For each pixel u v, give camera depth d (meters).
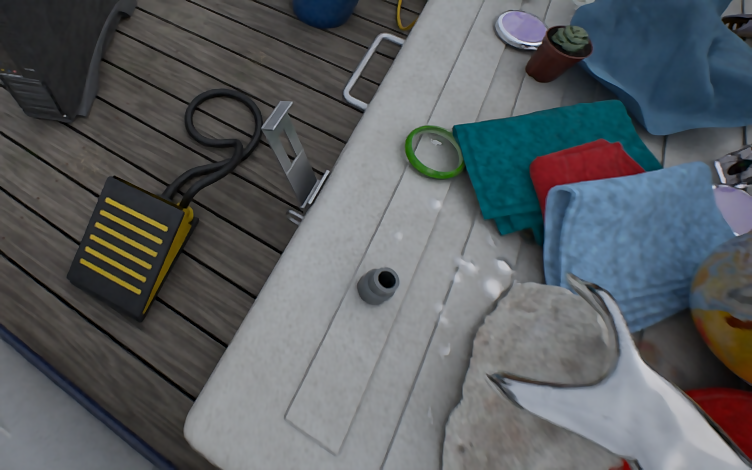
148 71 1.263
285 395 0.349
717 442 0.202
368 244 0.413
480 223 0.419
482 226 0.418
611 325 0.248
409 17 1.375
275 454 0.328
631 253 0.370
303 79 1.244
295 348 0.367
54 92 1.036
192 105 1.172
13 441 0.548
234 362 0.363
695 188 0.387
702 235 0.388
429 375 0.352
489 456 0.285
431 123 0.480
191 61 1.282
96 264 0.903
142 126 1.165
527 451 0.265
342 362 0.358
